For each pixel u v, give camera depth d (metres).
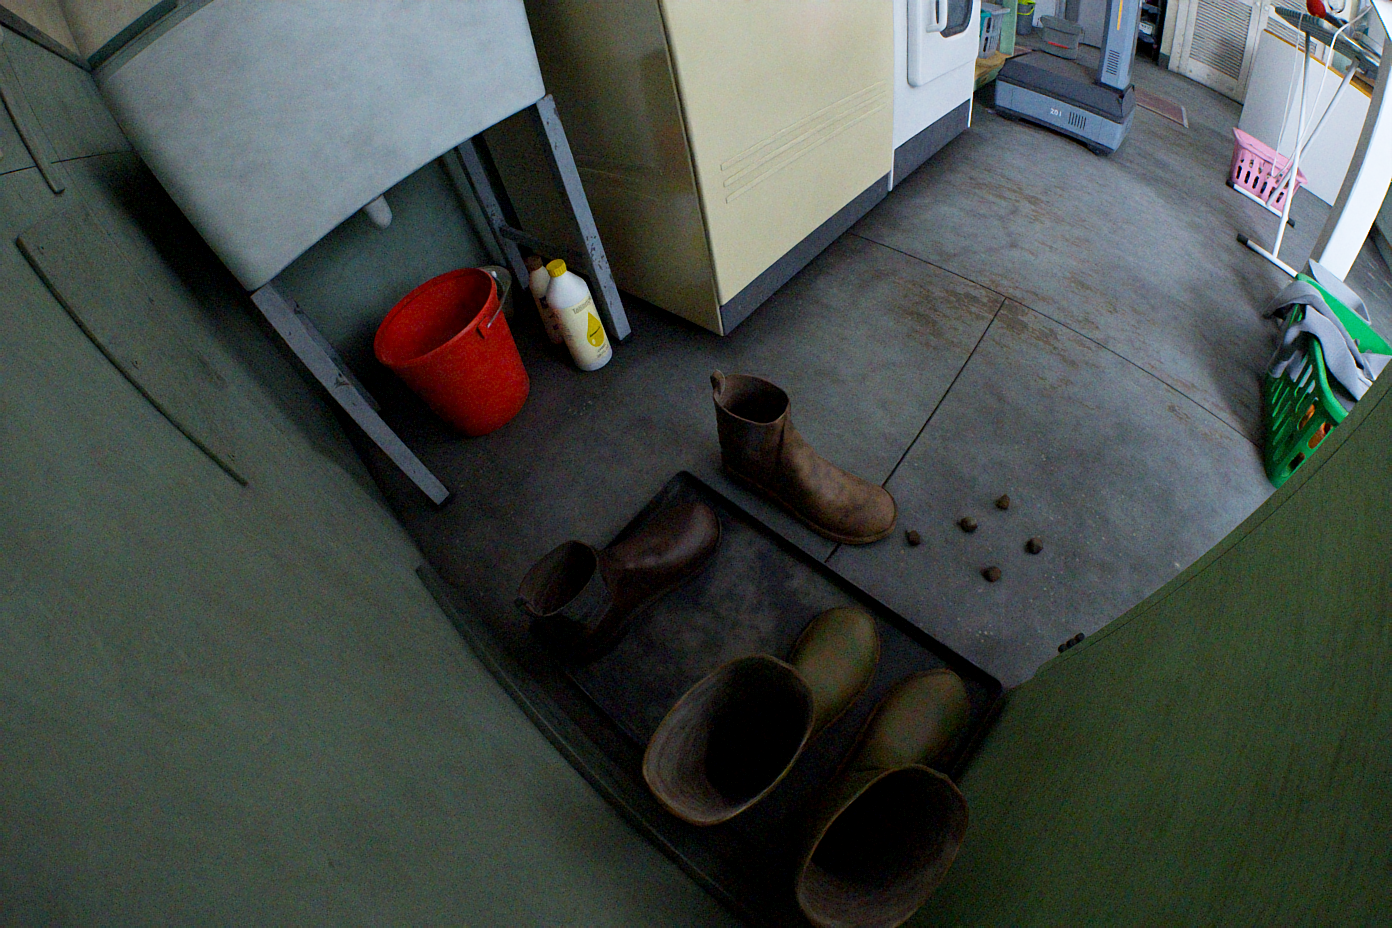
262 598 0.246
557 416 0.998
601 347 1.020
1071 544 0.675
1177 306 0.898
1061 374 0.852
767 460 0.736
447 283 0.948
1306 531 0.139
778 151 0.806
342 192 0.513
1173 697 0.205
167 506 0.200
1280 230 0.868
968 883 0.286
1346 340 0.417
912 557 0.724
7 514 0.072
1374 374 0.413
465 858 0.207
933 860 0.262
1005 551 0.696
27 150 0.123
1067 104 1.292
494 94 0.587
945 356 0.922
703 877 0.431
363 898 0.124
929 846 0.286
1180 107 1.729
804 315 1.042
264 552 0.293
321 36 0.368
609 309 1.002
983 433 0.816
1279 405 0.685
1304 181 0.884
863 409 0.886
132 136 0.265
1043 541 0.690
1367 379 0.413
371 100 0.468
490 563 0.839
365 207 0.779
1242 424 0.696
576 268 1.210
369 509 0.744
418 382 0.846
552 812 0.358
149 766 0.085
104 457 0.157
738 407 0.789
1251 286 0.894
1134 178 1.247
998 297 0.991
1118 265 1.002
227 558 0.236
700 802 0.354
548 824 0.330
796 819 0.549
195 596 0.178
